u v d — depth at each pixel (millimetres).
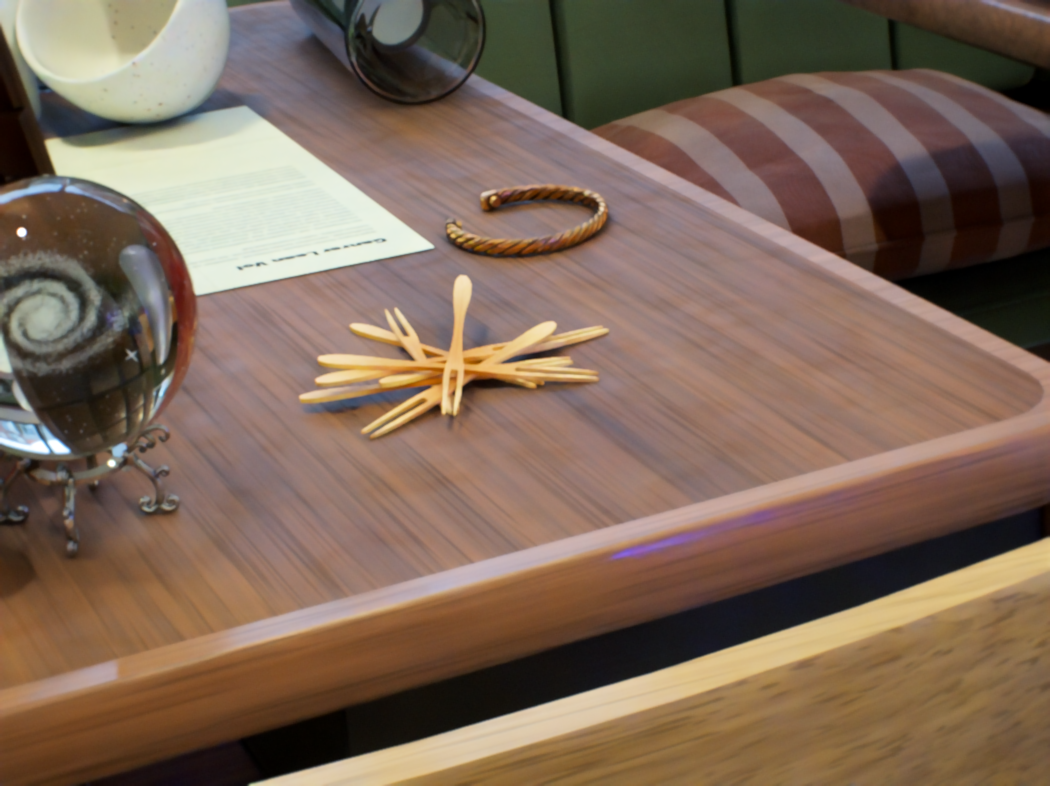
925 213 1555
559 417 721
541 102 1767
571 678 676
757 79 1843
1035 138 1604
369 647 612
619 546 638
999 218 1572
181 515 672
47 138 1052
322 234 897
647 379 744
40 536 664
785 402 720
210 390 759
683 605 652
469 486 678
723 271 833
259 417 735
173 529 663
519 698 671
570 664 675
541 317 802
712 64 1820
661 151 1619
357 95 1086
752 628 700
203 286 851
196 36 1010
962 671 473
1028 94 2067
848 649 452
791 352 758
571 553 634
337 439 715
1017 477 691
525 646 633
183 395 756
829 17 1854
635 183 935
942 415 704
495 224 898
